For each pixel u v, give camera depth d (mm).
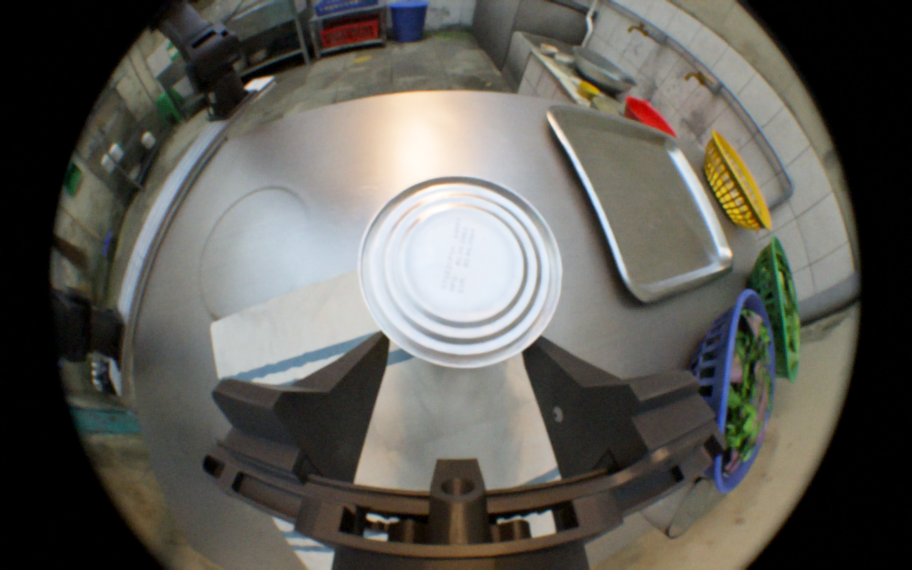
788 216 317
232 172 204
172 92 832
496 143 243
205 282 167
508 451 160
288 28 1186
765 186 412
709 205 263
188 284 163
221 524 91
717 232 257
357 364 87
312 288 178
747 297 148
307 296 176
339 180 211
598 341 193
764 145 335
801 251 270
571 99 892
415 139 233
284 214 195
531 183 232
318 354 165
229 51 122
